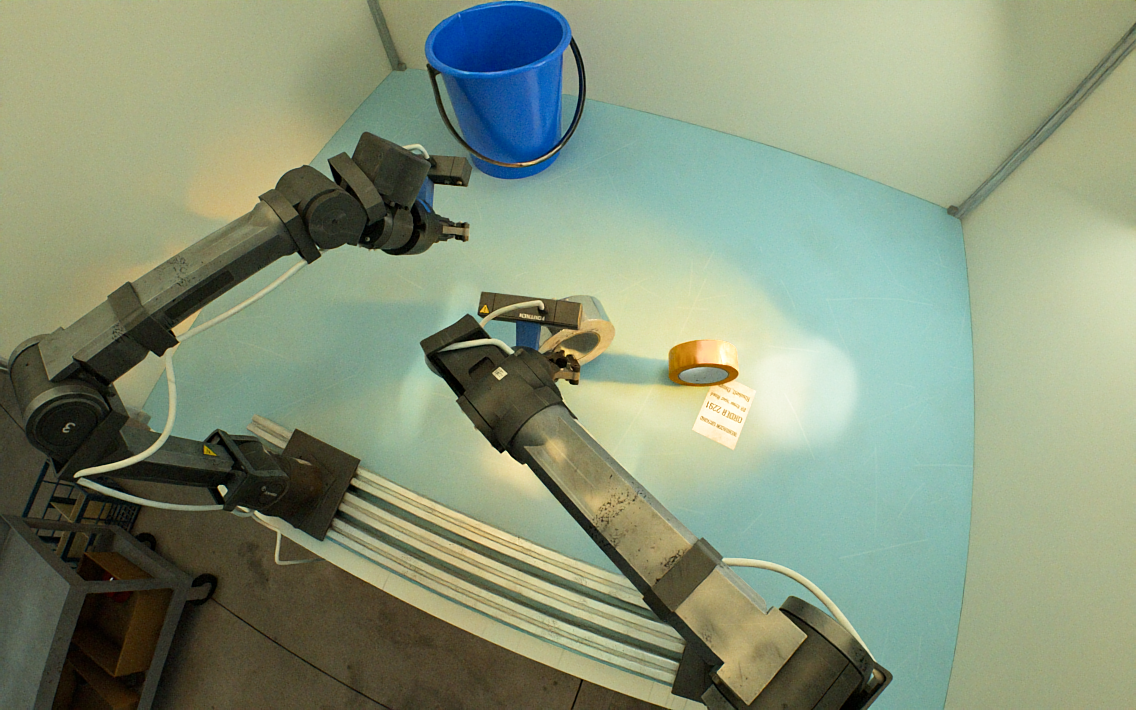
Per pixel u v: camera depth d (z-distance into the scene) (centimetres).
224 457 43.1
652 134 94.4
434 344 35.4
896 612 55.7
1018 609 45.0
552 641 56.0
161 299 27.5
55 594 77.2
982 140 69.5
